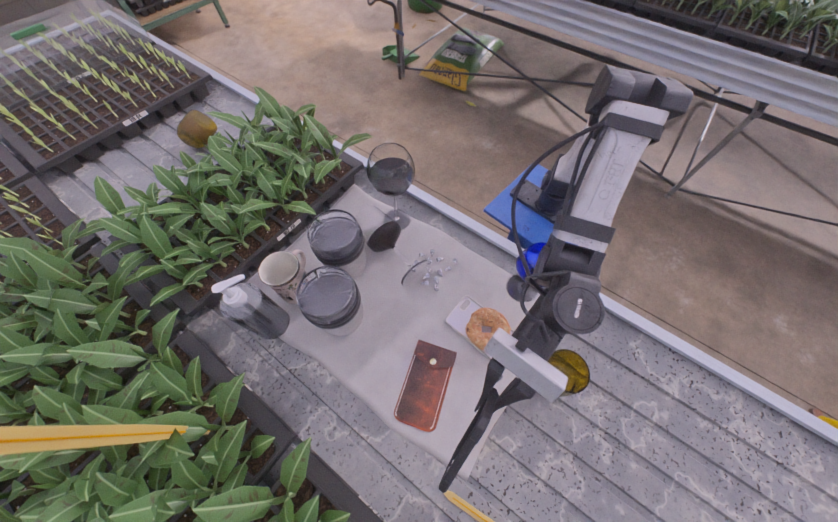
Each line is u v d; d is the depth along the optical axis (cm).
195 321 67.2
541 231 76.4
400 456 55.6
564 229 40.7
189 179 69.5
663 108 35.5
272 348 64.6
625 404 60.6
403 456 55.6
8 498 43.0
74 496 41.5
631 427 58.3
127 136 93.0
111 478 41.1
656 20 131.2
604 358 65.1
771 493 53.7
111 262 67.1
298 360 63.5
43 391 45.8
